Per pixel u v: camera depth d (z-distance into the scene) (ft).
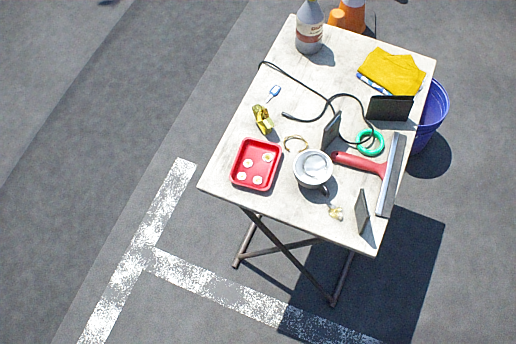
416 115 4.357
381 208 3.922
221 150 4.256
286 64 4.654
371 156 4.184
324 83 4.540
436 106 6.571
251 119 4.386
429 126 6.071
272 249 5.393
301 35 4.493
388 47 4.723
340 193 4.040
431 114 6.756
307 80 4.561
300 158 4.009
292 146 4.250
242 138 4.302
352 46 4.736
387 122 4.332
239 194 4.066
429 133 6.269
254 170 4.148
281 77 4.585
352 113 4.383
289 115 4.351
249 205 4.020
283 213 3.979
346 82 4.539
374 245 3.832
